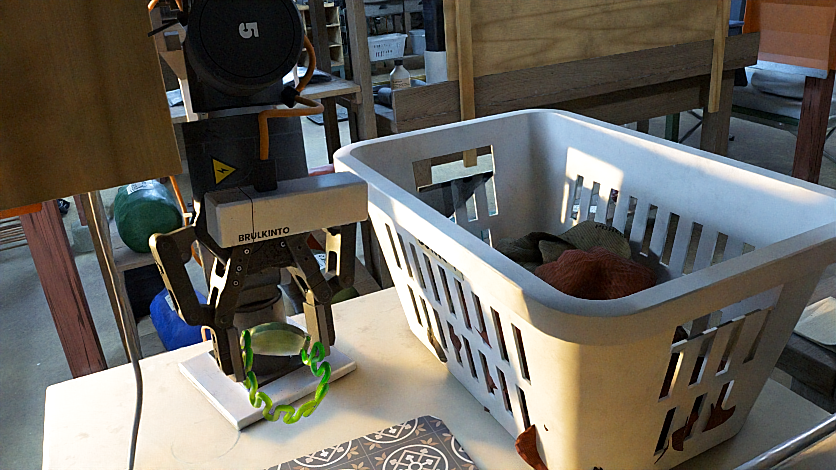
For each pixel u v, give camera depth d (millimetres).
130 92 449
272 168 364
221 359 426
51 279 1744
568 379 456
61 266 1744
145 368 765
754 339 513
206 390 699
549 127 837
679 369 478
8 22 404
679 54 2584
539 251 693
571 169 808
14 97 419
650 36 2489
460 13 2094
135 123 457
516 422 586
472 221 832
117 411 693
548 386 488
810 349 794
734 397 547
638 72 2521
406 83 2210
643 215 707
